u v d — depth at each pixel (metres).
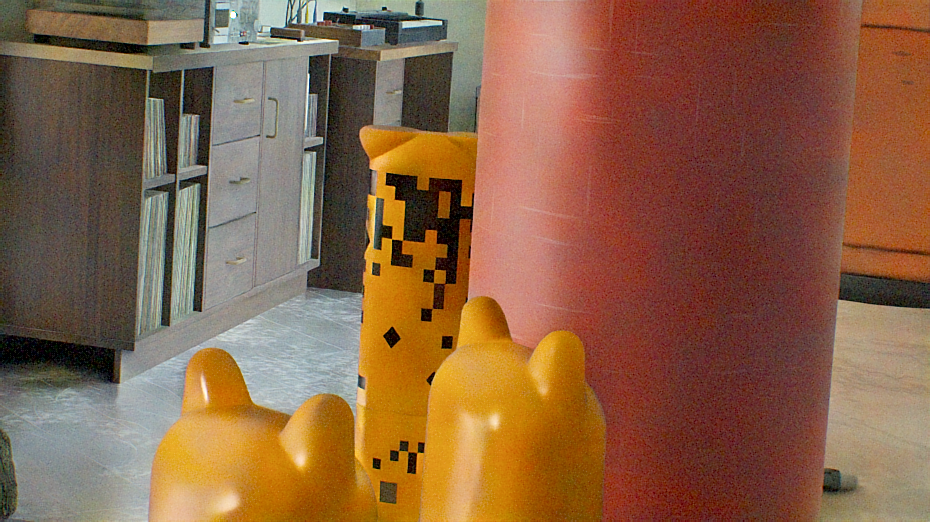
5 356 5.548
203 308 5.823
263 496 0.230
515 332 0.392
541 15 0.384
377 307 0.582
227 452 0.236
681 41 0.373
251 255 6.222
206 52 5.604
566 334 0.285
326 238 7.060
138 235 5.279
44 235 5.337
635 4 0.374
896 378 0.954
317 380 5.597
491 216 0.399
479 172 0.407
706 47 0.373
